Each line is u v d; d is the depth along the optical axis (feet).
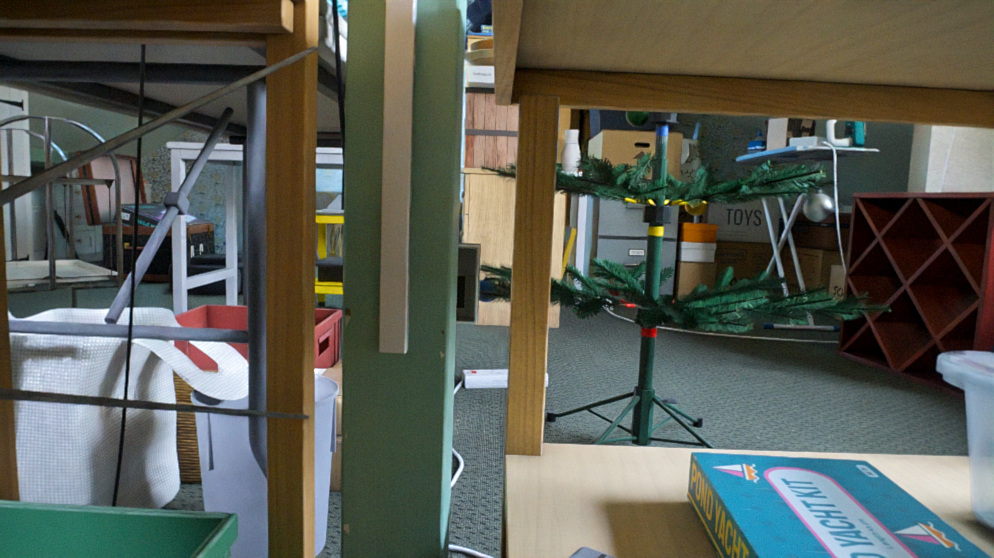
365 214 1.943
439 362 1.995
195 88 3.746
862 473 2.057
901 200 8.165
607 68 2.630
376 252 1.956
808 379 7.092
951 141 8.178
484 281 5.094
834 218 11.619
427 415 2.015
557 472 2.435
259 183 2.584
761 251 13.575
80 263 7.900
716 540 1.866
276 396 1.734
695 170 17.099
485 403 5.825
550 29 2.080
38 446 2.886
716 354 8.186
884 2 1.659
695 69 2.574
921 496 2.317
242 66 2.539
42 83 3.196
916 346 7.653
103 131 15.241
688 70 2.599
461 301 2.411
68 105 13.164
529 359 2.544
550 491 2.270
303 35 1.624
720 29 1.991
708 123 18.116
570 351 8.050
